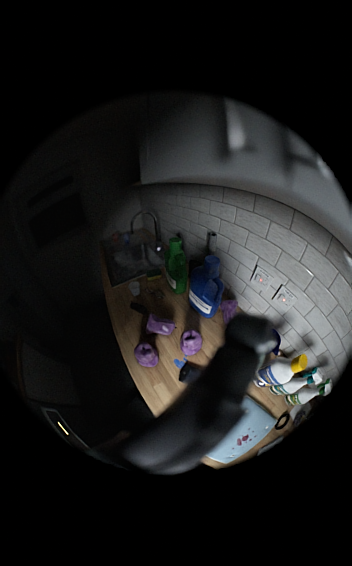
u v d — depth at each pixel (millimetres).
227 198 397
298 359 149
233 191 355
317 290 195
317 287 194
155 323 470
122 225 1372
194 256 797
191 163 126
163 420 57
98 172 781
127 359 423
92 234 1215
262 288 417
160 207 911
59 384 518
